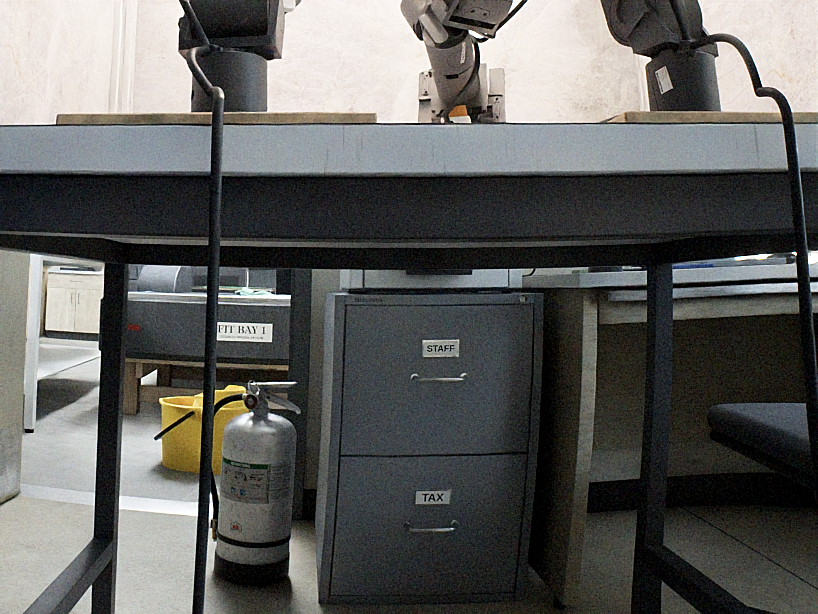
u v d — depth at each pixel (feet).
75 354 14.965
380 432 4.836
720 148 1.311
